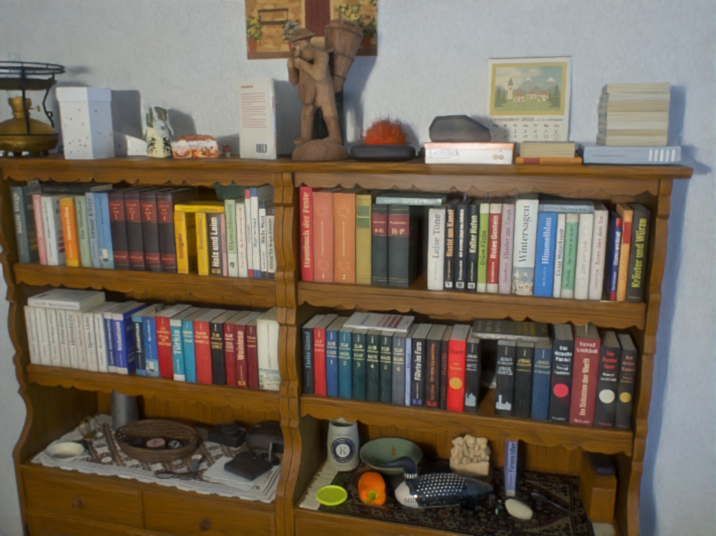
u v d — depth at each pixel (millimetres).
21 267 1859
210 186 1981
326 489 1783
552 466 1883
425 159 1471
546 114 1652
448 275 1546
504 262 1506
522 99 1668
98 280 1805
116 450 2015
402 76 1767
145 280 1764
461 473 1837
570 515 1671
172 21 1909
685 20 1561
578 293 1470
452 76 1732
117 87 2004
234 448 2022
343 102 1826
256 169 1563
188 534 1821
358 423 2021
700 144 1610
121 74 1991
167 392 1825
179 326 1774
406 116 1787
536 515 1672
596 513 1634
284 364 1677
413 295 1564
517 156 1438
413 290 1562
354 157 1531
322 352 1682
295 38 1507
